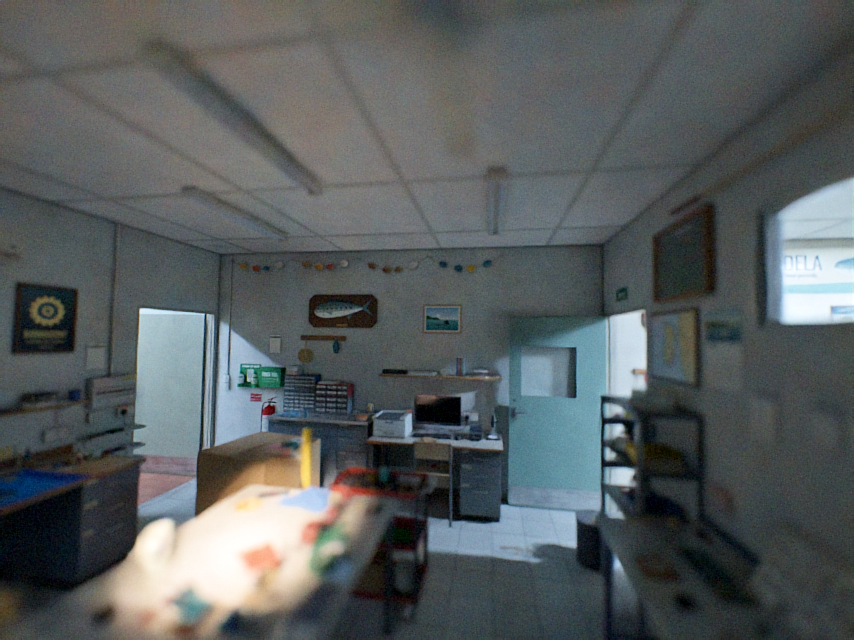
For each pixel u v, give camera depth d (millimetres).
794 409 1477
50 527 2600
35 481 2481
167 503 3897
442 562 2954
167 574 1559
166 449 4714
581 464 3868
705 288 2011
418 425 4289
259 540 1826
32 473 2629
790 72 1420
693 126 1789
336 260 4552
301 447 3463
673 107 1645
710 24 1210
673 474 2138
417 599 2301
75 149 2112
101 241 3355
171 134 1936
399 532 2409
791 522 1487
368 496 2346
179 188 2660
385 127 1839
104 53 1378
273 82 1523
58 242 3022
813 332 1393
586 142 1950
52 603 2444
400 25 820
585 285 4043
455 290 4284
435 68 907
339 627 2282
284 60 1399
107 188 2682
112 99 1651
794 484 1474
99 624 1263
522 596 2580
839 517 1283
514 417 3988
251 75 1484
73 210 3129
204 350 4720
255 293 4721
